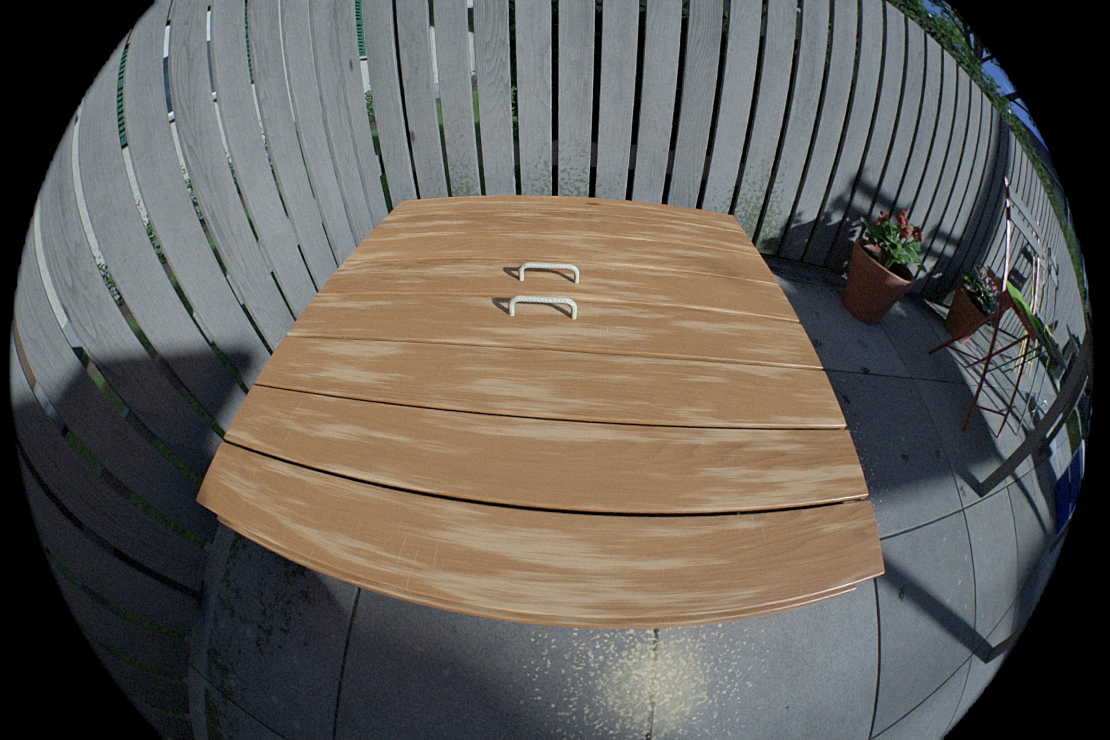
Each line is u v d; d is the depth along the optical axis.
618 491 0.392
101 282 0.200
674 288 0.649
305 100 0.576
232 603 0.404
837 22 0.434
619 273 0.679
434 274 0.683
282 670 0.343
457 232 0.808
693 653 0.420
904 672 0.251
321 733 0.272
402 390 0.489
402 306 0.617
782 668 0.368
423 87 0.819
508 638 0.454
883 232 0.813
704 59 0.688
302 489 0.376
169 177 0.292
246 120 0.426
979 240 0.729
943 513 0.479
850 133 0.715
